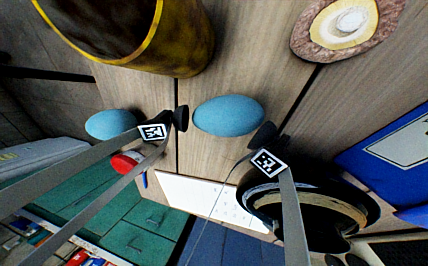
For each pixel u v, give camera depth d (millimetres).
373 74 91
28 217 820
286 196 51
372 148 105
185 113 128
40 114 1701
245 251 834
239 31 100
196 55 88
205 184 231
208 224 972
